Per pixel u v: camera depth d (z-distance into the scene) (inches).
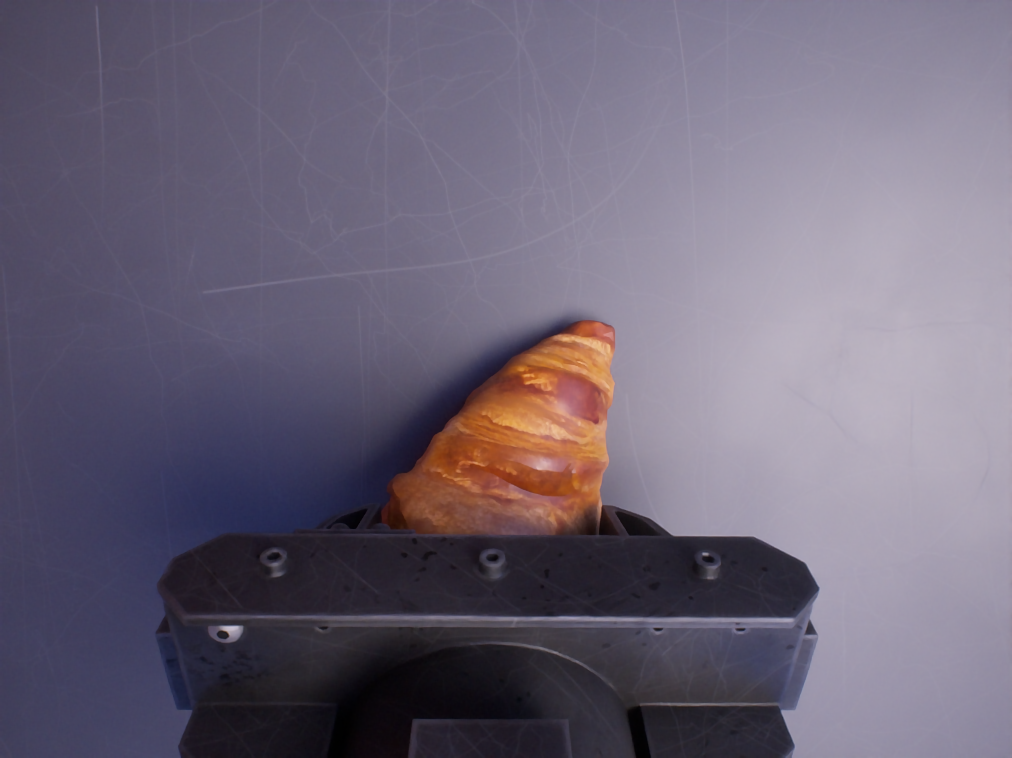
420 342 9.31
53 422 9.80
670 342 9.07
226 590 4.68
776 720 5.36
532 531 7.49
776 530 9.20
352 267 9.28
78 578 10.00
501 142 8.99
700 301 8.99
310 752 5.05
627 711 5.50
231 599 4.61
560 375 7.95
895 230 8.74
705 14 8.66
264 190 9.27
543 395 7.87
